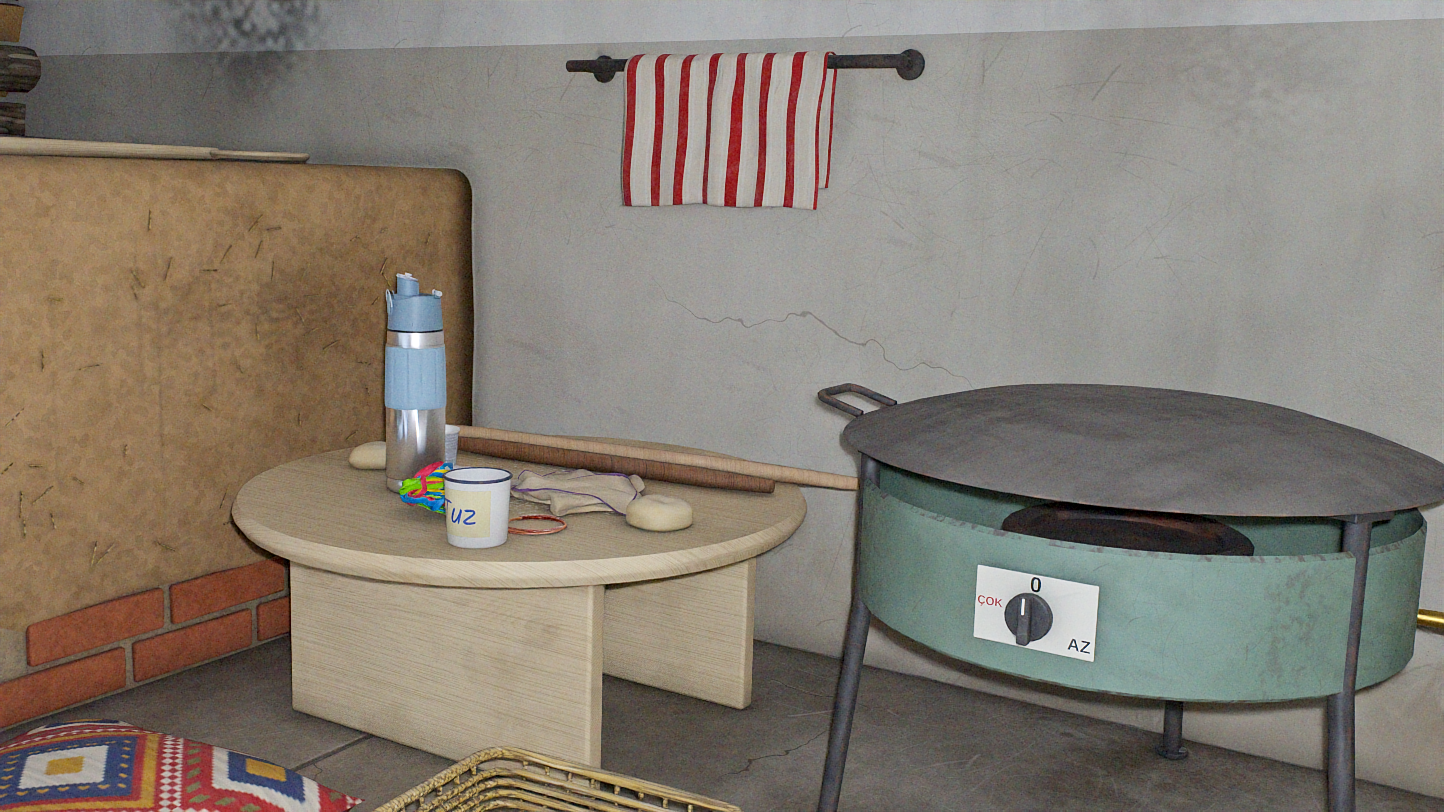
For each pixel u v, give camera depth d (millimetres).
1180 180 1734
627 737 1759
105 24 2779
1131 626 1195
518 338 2321
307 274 2043
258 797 1377
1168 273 1754
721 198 1985
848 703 1483
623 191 2076
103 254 1761
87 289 1748
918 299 1936
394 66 2393
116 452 1808
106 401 1789
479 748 1643
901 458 1310
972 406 1417
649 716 1828
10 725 1733
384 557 1462
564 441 1994
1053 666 1225
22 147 1775
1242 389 1724
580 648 1545
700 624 1872
